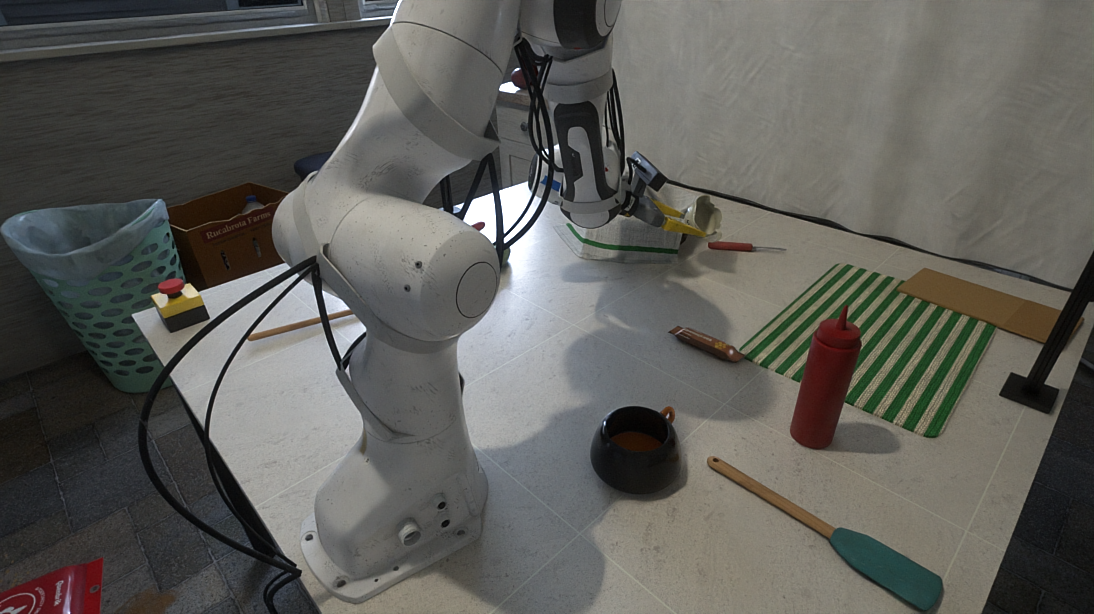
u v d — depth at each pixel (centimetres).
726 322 102.0
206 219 240.9
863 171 127.0
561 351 95.7
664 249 124.0
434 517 63.0
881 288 110.1
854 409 81.7
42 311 217.9
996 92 104.8
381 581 59.8
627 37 158.2
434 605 58.3
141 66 212.3
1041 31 97.6
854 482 70.5
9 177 197.9
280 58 244.2
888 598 57.7
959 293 106.6
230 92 235.6
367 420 58.6
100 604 138.2
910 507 67.1
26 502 165.9
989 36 102.9
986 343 93.9
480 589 59.7
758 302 107.6
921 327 98.3
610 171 91.3
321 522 61.0
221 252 232.9
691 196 133.2
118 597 139.8
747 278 115.7
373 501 59.2
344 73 265.3
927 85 113.2
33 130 197.9
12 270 207.4
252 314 108.6
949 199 116.7
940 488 69.3
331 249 48.5
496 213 56.1
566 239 133.9
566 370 91.3
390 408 56.1
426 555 62.2
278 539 65.6
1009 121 105.3
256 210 226.5
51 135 201.7
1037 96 101.9
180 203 237.4
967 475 70.9
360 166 50.2
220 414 84.3
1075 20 94.9
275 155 256.9
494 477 72.6
